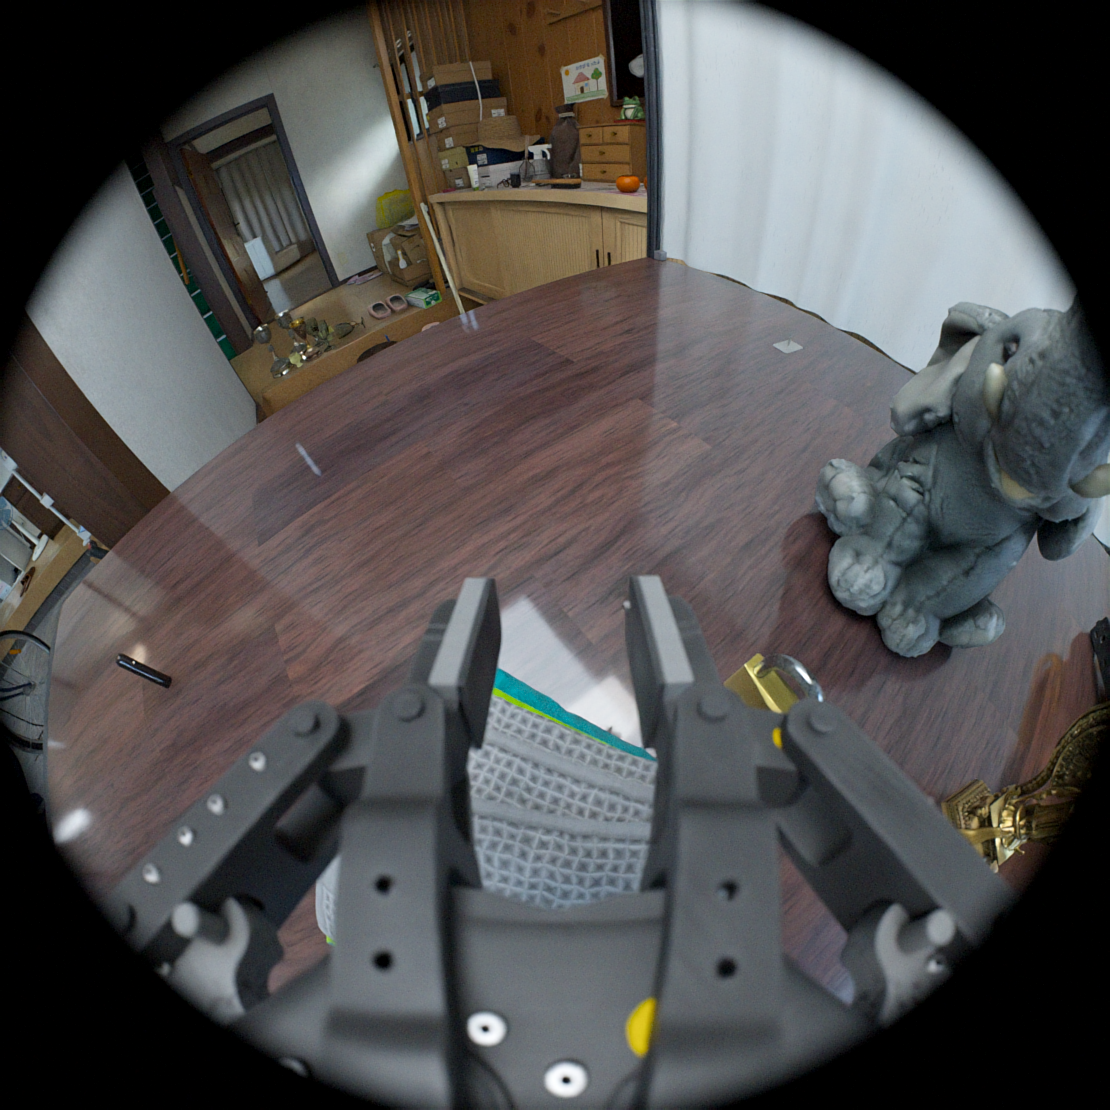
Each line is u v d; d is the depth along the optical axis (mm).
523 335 458
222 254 1874
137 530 360
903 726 172
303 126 1479
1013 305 200
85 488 329
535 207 1076
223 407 1017
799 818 53
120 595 298
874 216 289
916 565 189
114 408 396
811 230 383
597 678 220
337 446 372
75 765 176
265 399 1681
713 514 276
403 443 358
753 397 352
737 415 337
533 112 1133
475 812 144
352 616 258
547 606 249
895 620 190
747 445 313
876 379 369
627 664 223
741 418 334
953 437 140
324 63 1123
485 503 302
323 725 55
